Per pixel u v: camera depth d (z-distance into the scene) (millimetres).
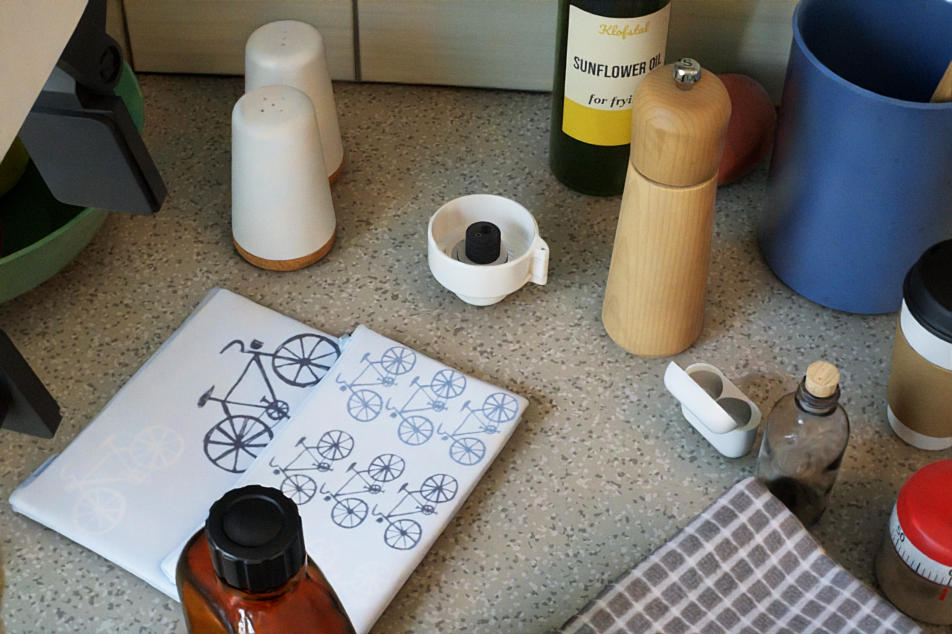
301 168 825
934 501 689
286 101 820
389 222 902
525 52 963
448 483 748
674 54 957
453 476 751
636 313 810
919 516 687
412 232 896
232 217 867
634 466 780
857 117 760
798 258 847
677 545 655
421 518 732
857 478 776
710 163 742
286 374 807
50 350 826
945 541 677
